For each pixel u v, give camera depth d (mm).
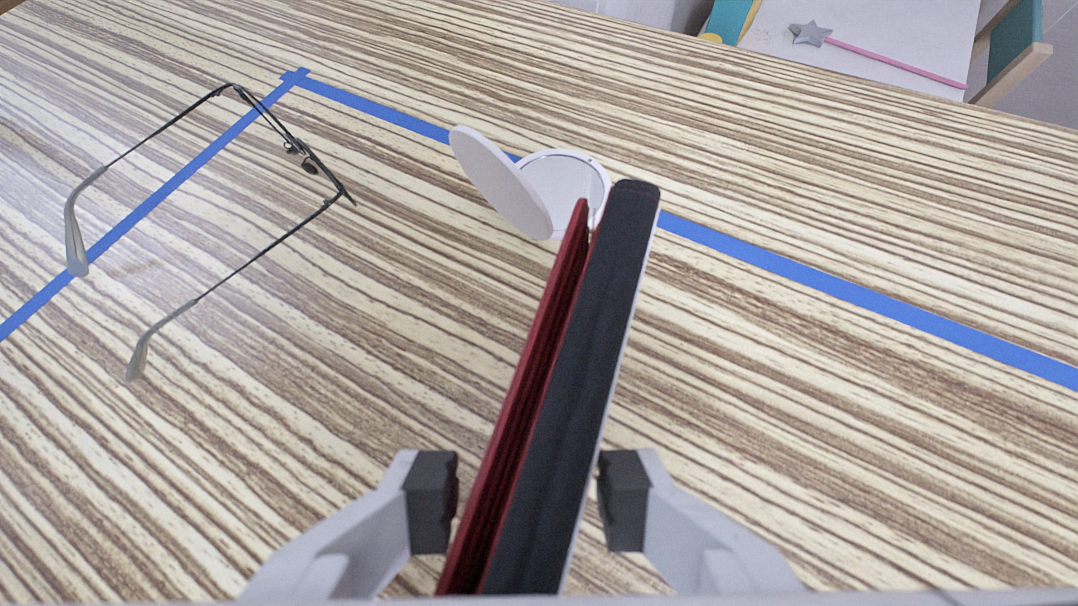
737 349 186
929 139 230
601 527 159
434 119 269
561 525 77
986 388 171
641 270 105
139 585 163
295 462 179
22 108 310
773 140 239
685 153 239
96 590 163
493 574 76
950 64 686
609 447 172
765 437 169
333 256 227
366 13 331
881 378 176
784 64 266
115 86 313
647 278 205
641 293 202
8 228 256
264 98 292
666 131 248
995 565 145
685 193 227
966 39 709
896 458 162
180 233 243
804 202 218
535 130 257
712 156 237
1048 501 152
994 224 204
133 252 239
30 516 178
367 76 295
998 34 786
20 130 299
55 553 171
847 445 165
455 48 301
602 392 89
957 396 170
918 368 176
